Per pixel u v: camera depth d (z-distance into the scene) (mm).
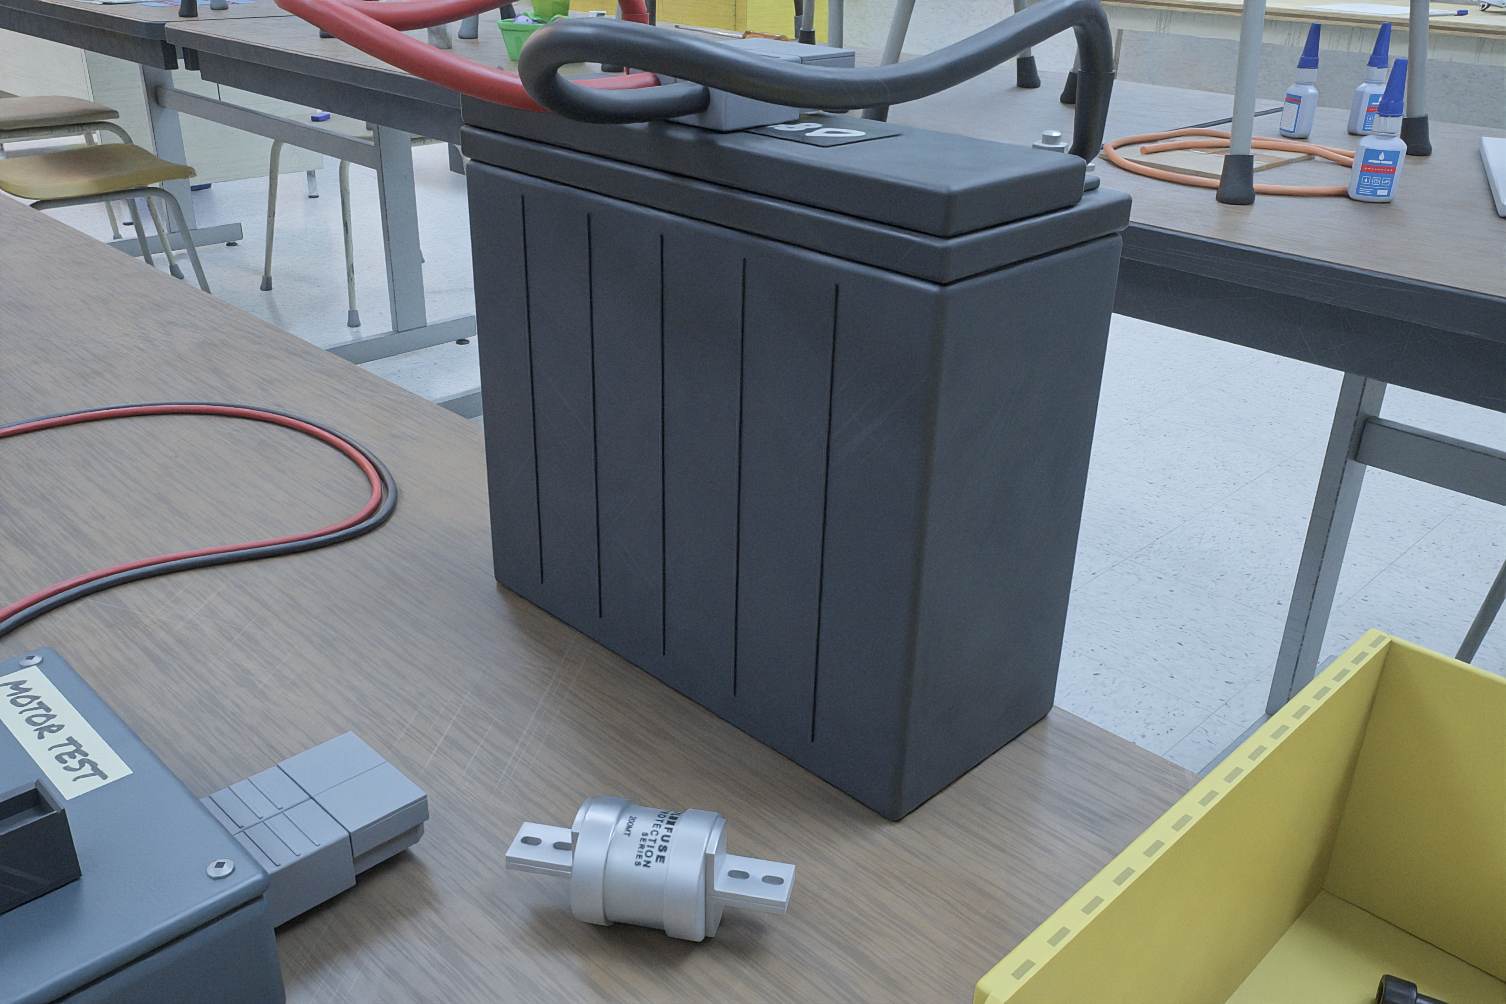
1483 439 2589
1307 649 1545
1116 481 2357
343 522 482
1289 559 2095
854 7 4629
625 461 375
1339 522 1474
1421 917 301
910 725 327
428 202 4242
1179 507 2263
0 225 882
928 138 318
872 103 247
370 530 485
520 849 303
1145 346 3071
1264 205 1044
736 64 229
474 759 360
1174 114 1473
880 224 284
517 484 420
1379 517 2247
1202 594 1982
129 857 263
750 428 332
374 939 298
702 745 369
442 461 544
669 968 293
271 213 3214
